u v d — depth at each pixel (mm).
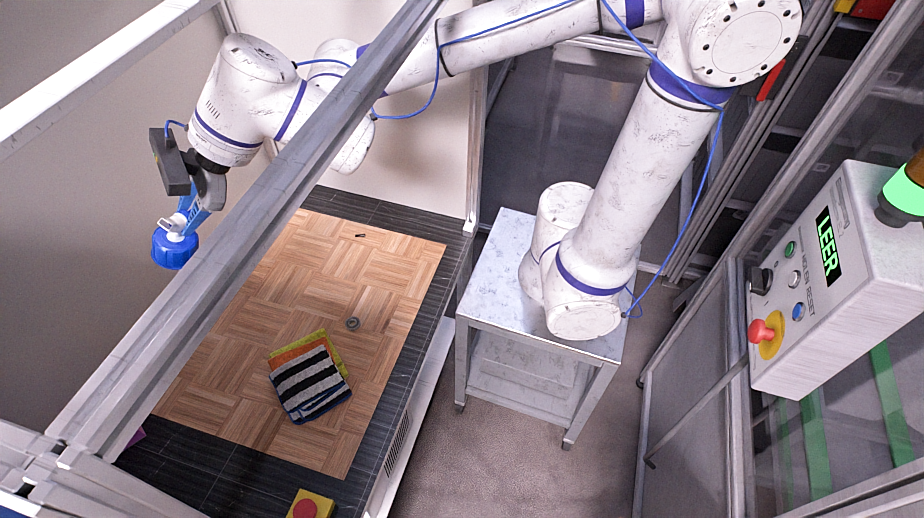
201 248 364
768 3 537
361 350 1127
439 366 1680
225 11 1067
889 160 1742
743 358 910
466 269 1482
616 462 1720
